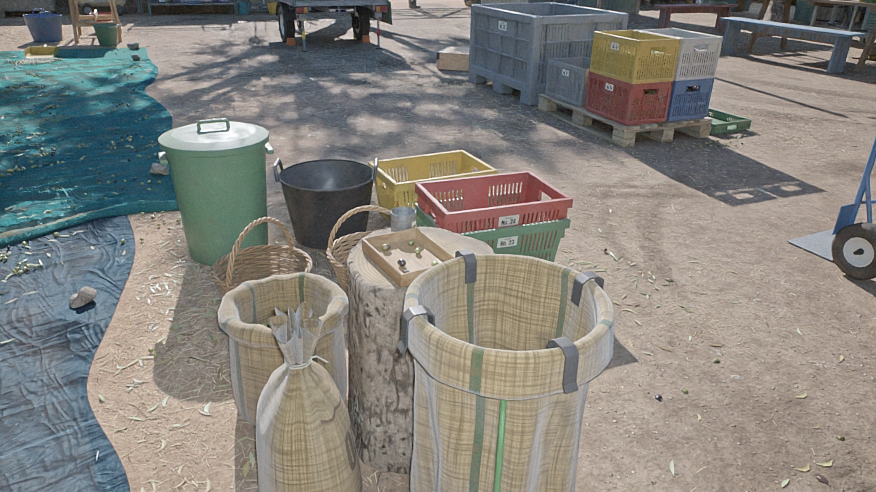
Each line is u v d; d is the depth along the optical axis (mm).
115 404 2013
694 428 1967
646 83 4567
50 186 3673
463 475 1246
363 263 1678
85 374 2141
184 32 9756
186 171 2655
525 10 6689
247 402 1881
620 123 4724
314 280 2014
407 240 1798
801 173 4213
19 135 4618
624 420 1992
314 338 1369
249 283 1979
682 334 2439
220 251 2825
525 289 1418
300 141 4659
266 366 1801
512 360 1069
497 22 6114
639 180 4034
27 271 2784
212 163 2630
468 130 5027
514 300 1437
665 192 3844
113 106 5464
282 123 5103
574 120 5184
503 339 1483
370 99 5933
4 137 4574
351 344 1788
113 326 2411
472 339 1474
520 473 1197
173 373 2161
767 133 5111
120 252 2954
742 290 2762
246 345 1796
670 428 1964
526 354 1073
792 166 4346
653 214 3524
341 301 1898
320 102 5784
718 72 7552
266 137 2776
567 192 3809
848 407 2071
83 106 5439
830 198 3807
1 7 10788
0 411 1971
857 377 2217
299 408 1412
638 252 3086
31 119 5027
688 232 3314
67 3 11537
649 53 4482
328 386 1469
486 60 6399
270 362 1793
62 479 1731
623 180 4029
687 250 3119
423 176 3505
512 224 2631
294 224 3038
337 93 6138
